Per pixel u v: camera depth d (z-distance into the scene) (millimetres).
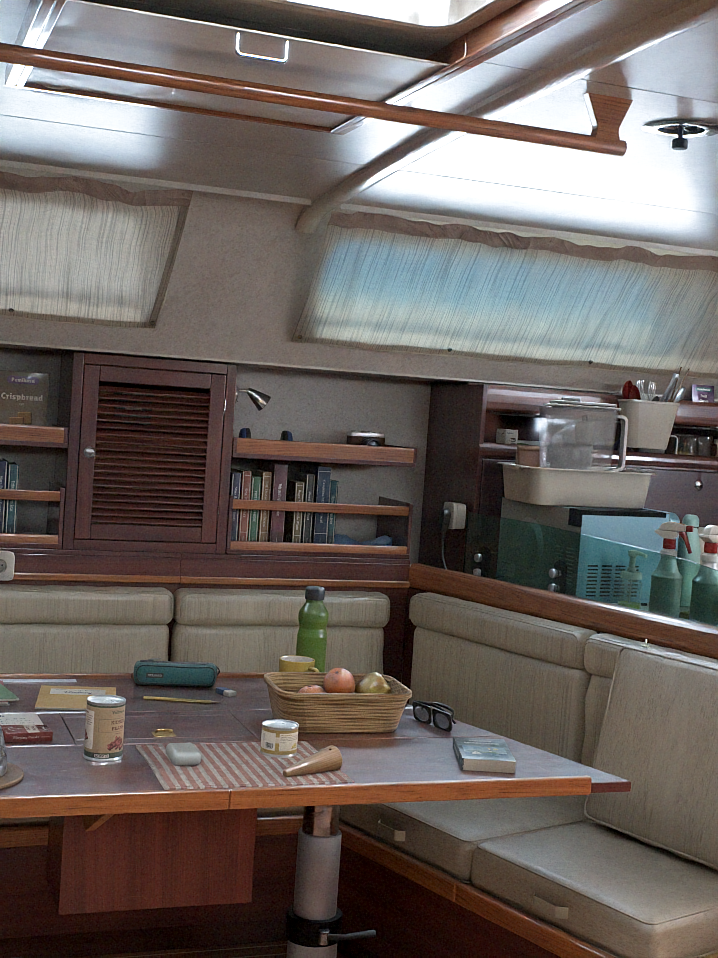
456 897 3008
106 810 2233
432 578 4059
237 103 2545
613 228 3684
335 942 2874
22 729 2581
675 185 3164
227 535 3947
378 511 4119
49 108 2760
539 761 2690
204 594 3836
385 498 4341
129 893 2652
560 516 3763
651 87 2375
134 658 3782
